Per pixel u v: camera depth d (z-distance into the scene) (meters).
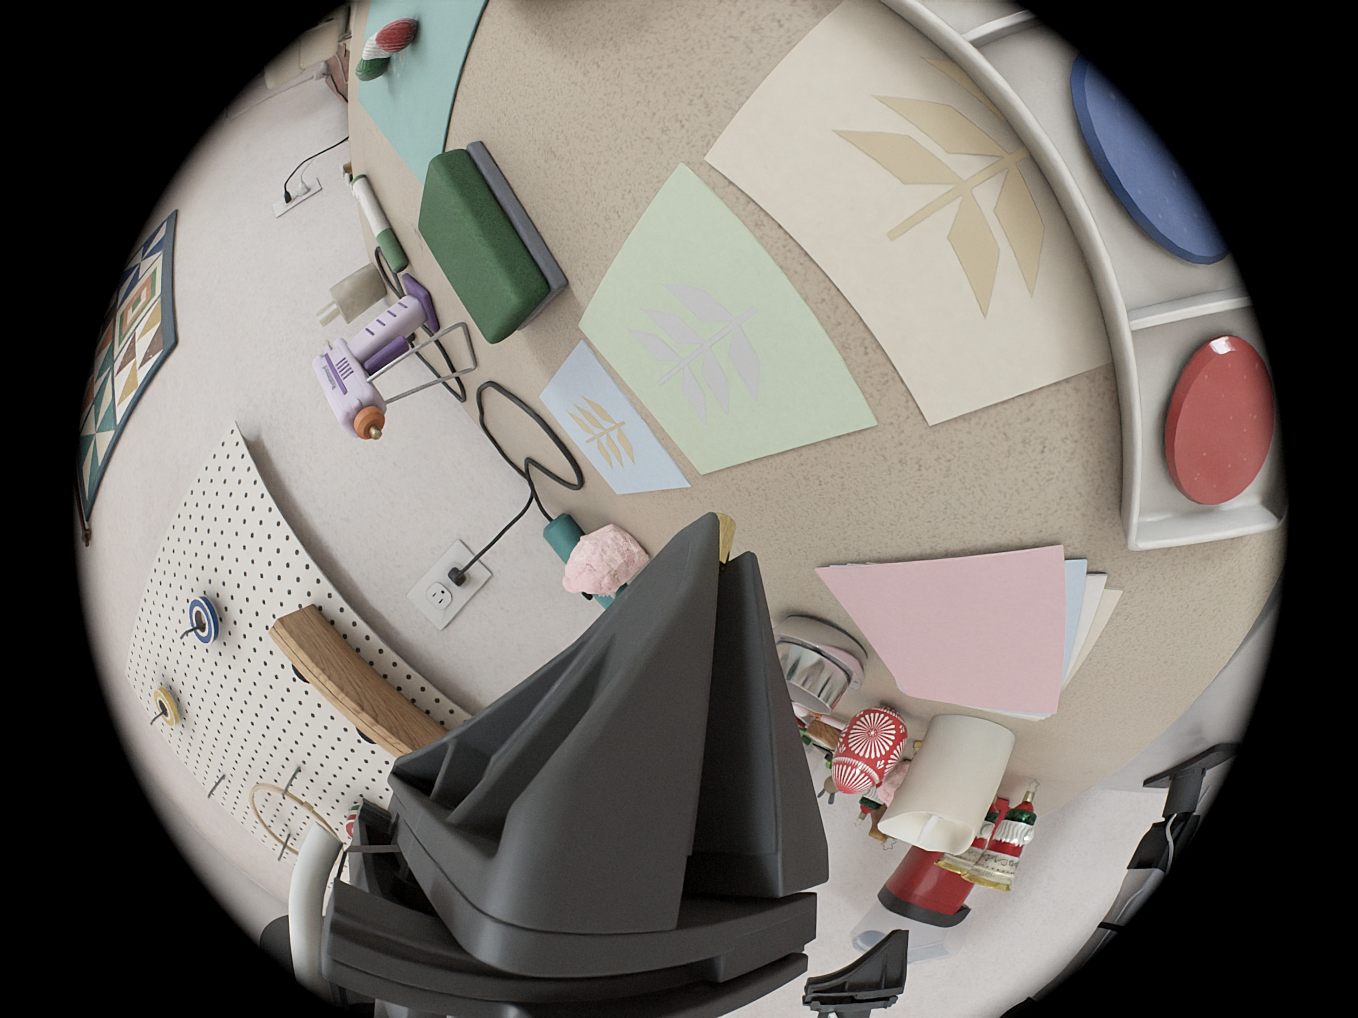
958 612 0.105
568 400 0.193
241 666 0.164
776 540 0.163
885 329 0.065
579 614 0.496
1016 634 0.087
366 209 0.135
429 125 0.065
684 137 0.053
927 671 0.146
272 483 0.250
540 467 0.330
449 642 0.389
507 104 0.054
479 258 0.096
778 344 0.088
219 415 0.175
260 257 0.165
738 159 0.052
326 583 0.275
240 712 0.140
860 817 0.331
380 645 0.308
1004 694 0.111
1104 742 0.062
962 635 0.111
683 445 0.154
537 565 0.469
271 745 0.162
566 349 0.156
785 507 0.141
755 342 0.093
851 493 0.111
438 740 0.057
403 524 0.370
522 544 0.460
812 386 0.091
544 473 0.328
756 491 0.146
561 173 0.076
